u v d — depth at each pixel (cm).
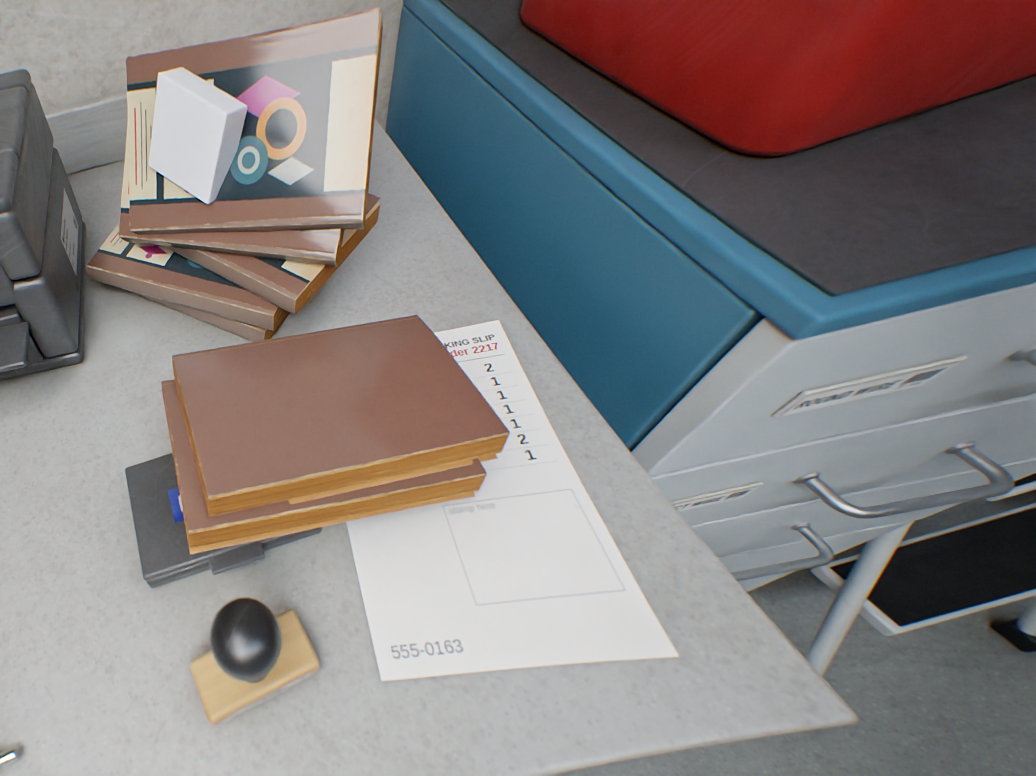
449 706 25.1
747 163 30.4
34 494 35.3
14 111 36.0
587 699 24.5
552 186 37.8
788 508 47.2
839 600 84.8
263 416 29.1
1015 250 25.0
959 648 99.3
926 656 99.1
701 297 29.1
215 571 28.7
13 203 31.4
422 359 32.1
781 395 30.1
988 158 27.9
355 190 32.2
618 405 36.1
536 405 33.2
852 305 24.7
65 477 35.6
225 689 25.3
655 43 33.3
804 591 106.2
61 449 37.0
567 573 27.5
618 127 34.2
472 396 30.0
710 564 27.0
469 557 28.7
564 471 30.6
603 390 37.1
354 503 28.1
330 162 32.5
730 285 27.6
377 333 33.9
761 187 29.3
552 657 25.6
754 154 30.3
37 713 27.6
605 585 27.0
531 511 29.6
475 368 35.5
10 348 35.5
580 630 26.0
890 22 25.2
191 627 28.9
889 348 28.2
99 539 32.7
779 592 106.6
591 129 34.8
